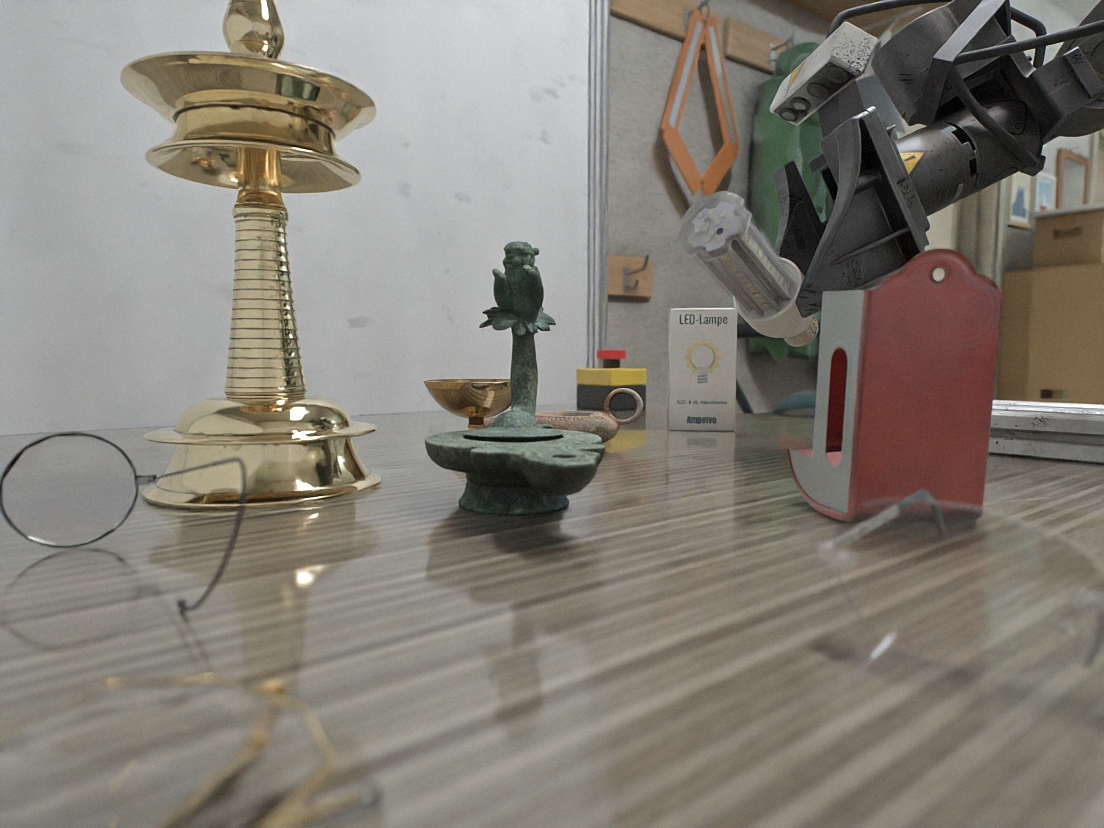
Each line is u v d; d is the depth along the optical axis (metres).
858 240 0.471
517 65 0.995
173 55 0.331
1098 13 0.465
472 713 0.150
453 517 0.329
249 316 0.383
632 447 0.577
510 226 1.005
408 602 0.217
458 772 0.129
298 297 0.824
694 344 0.695
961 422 0.311
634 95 1.677
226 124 0.351
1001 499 0.373
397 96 0.888
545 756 0.134
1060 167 3.161
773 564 0.256
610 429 0.561
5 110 0.657
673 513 0.337
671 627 0.197
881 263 0.473
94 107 0.696
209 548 0.278
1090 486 0.411
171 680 0.126
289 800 0.102
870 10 0.520
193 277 0.757
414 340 0.921
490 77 0.972
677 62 1.755
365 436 0.654
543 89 1.024
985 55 0.476
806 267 0.544
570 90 1.057
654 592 0.226
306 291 0.829
